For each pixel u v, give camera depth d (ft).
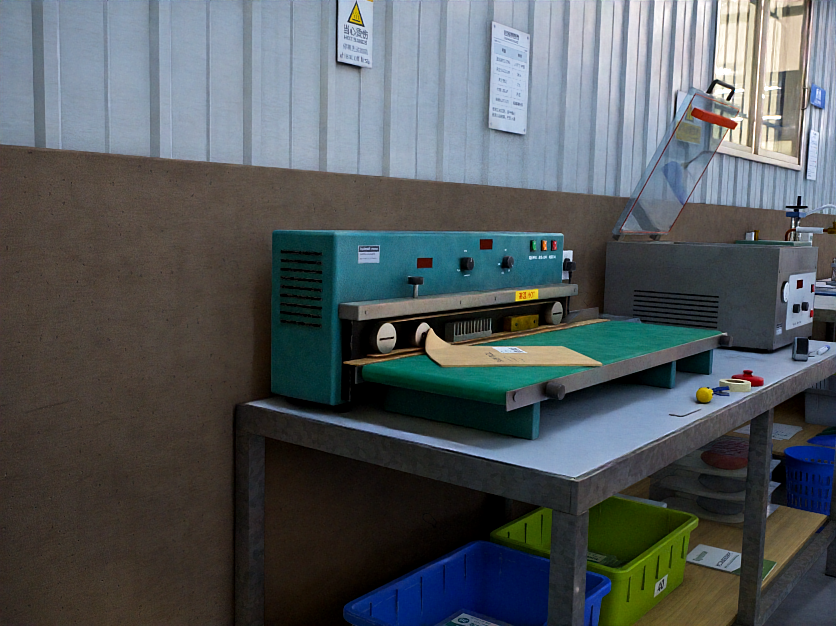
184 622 5.224
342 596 6.377
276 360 5.284
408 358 5.115
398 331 5.324
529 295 6.385
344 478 6.280
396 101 7.018
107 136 5.036
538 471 4.058
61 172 4.352
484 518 7.872
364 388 5.114
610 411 5.387
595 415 5.264
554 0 8.964
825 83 18.064
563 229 8.590
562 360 5.097
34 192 4.250
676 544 6.938
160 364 4.925
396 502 6.801
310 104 6.319
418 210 6.701
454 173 7.822
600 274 9.339
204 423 5.214
